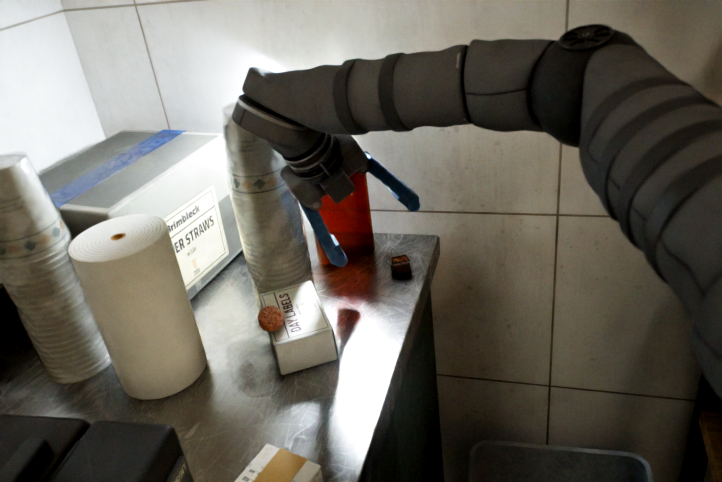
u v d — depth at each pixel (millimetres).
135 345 723
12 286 745
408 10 874
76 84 1054
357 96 609
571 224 970
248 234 839
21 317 770
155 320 718
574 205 953
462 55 570
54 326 770
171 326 735
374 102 604
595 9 810
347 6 894
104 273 674
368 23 898
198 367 788
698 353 315
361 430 685
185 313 755
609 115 421
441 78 568
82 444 538
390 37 899
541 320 1074
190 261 932
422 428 1073
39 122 981
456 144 955
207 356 827
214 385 776
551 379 1133
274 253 848
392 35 897
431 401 1152
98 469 512
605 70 453
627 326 1035
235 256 1050
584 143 442
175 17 973
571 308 1046
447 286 1091
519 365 1136
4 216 701
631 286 996
